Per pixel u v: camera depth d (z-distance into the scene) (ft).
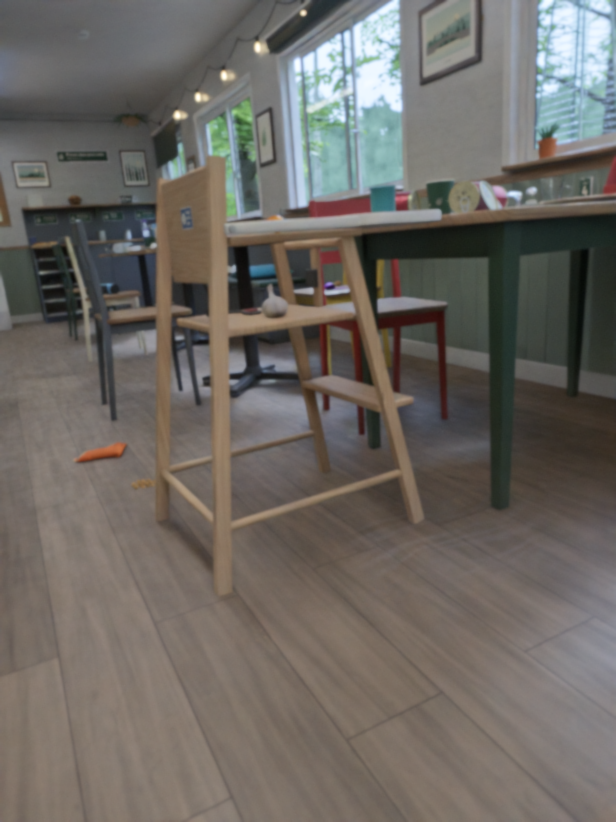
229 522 4.088
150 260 25.012
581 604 3.742
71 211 24.883
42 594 4.332
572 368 8.040
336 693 3.165
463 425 7.356
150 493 6.013
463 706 3.012
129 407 9.510
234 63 16.663
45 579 4.534
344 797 2.571
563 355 8.587
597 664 3.226
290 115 14.728
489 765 2.670
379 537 4.774
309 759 2.774
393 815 2.474
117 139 25.188
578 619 3.603
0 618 4.076
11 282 24.499
